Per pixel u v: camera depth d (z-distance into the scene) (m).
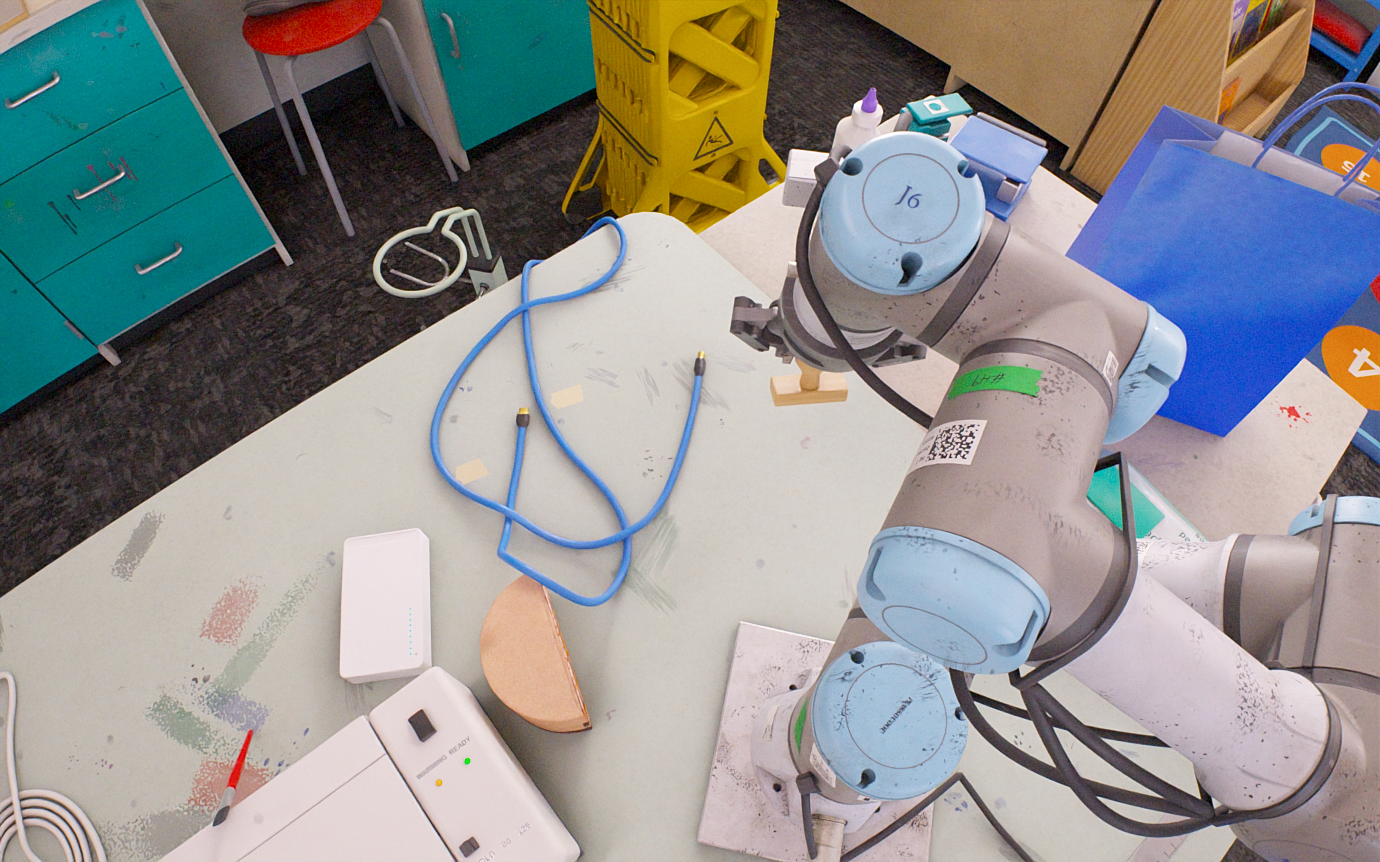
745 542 0.694
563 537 0.696
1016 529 0.236
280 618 0.654
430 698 0.522
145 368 1.615
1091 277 0.292
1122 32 1.608
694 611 0.661
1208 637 0.254
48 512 1.427
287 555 0.685
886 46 2.243
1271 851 0.267
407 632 0.626
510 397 0.777
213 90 1.813
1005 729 0.607
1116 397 0.283
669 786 0.586
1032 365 0.270
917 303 0.301
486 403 0.773
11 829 0.540
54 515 1.424
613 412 0.767
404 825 0.478
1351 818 0.238
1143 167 0.648
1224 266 0.631
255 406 1.563
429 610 0.657
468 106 1.778
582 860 0.558
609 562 0.684
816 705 0.426
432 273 1.755
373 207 1.871
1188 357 0.717
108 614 0.651
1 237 1.239
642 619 0.657
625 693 0.624
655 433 0.755
